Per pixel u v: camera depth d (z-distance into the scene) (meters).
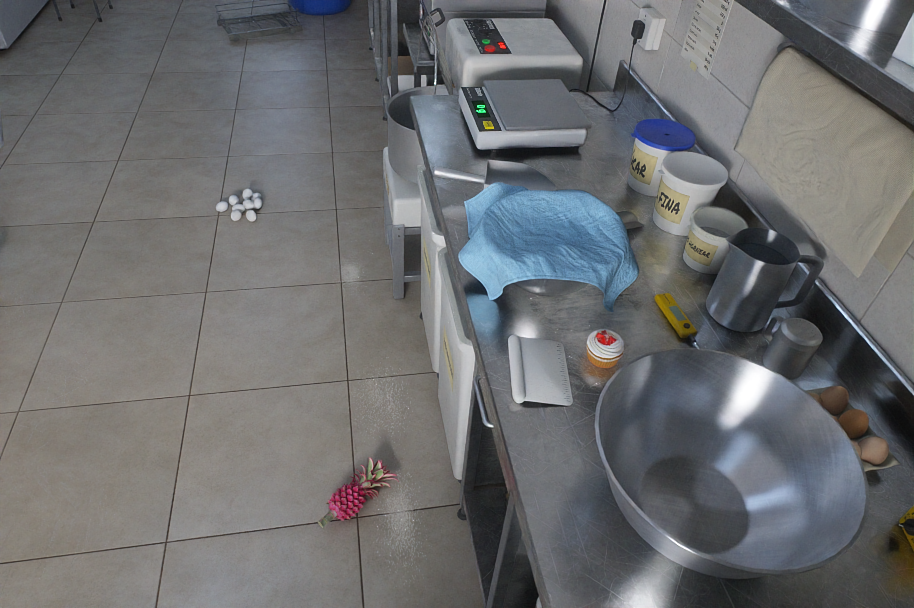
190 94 3.728
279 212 2.926
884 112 0.968
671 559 0.823
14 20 4.077
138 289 2.495
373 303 2.517
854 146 0.996
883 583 0.876
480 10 2.365
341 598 1.680
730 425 1.001
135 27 4.416
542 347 1.158
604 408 0.905
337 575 1.724
